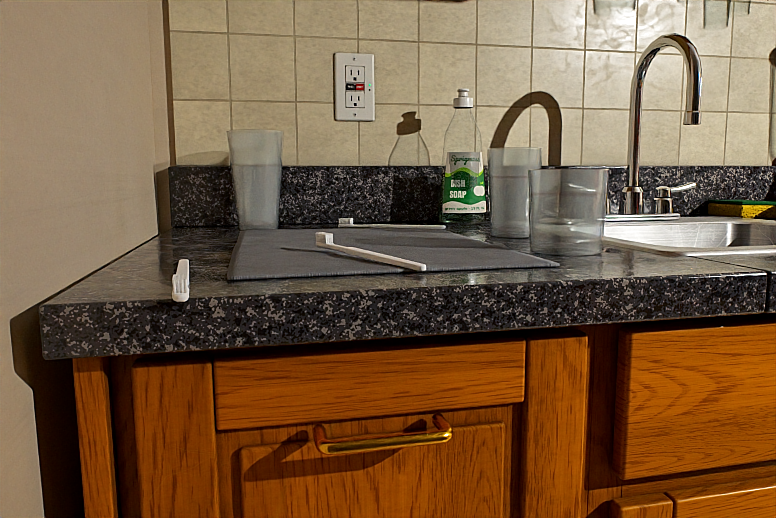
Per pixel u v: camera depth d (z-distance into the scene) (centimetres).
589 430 53.5
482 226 96.1
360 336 43.3
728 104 118.8
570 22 109.3
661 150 116.8
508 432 50.2
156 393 42.7
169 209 99.1
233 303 41.0
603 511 55.0
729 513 55.6
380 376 46.3
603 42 111.2
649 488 55.8
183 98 96.4
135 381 42.3
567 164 112.7
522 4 106.8
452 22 104.5
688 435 53.4
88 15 60.6
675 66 115.1
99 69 64.3
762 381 54.5
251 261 55.6
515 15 106.8
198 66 96.3
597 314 47.4
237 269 50.9
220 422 44.0
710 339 52.6
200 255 62.5
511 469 50.8
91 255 59.0
